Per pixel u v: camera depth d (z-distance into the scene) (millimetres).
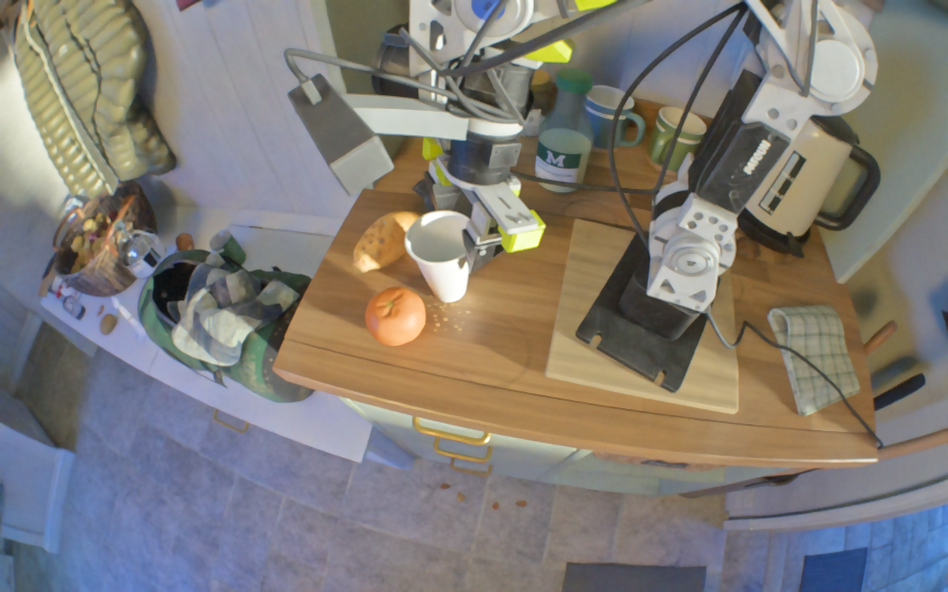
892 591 691
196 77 648
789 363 388
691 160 277
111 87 516
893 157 308
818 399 362
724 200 239
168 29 507
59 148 631
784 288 454
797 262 480
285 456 1173
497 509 1108
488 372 398
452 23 188
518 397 385
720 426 362
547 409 378
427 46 206
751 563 947
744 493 987
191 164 943
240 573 933
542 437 372
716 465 610
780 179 416
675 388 363
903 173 291
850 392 365
